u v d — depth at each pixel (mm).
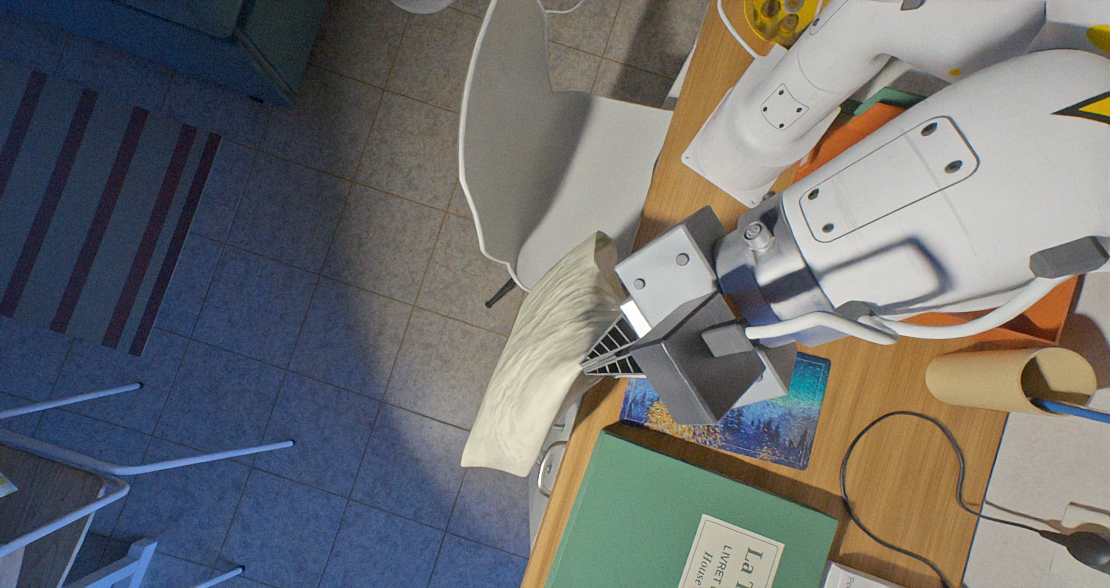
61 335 1324
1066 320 552
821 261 164
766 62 506
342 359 1319
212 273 1331
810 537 520
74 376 1319
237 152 1347
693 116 581
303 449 1307
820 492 559
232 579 1292
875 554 556
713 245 214
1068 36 154
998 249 136
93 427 1312
